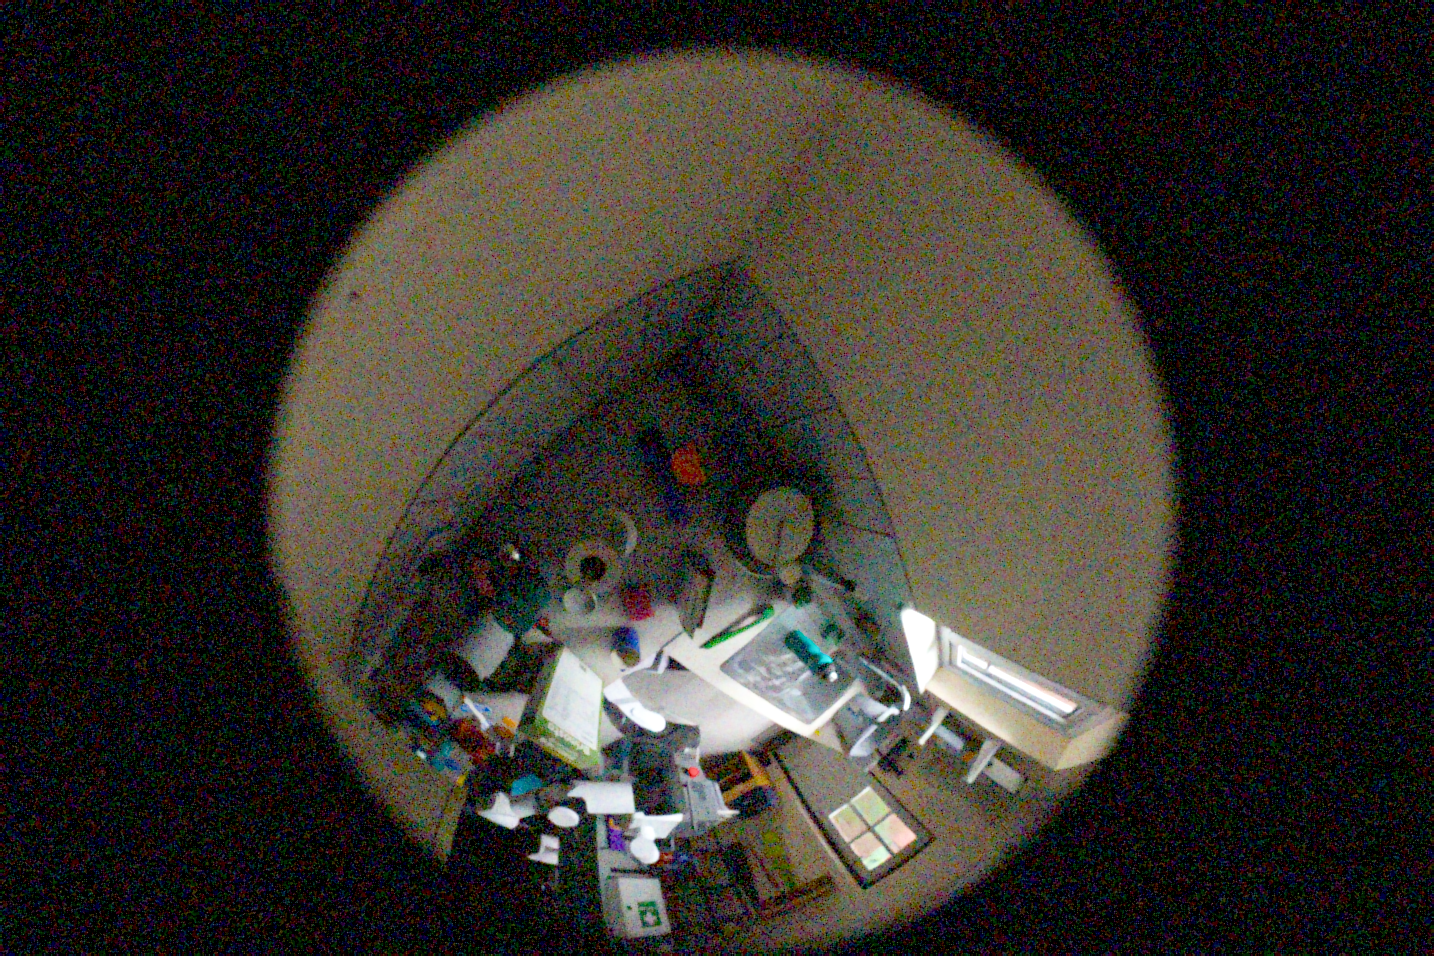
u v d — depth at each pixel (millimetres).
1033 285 58
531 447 433
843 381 338
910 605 559
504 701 507
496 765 318
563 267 143
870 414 339
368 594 153
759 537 513
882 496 437
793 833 1110
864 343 261
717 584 689
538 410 338
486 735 473
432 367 113
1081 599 112
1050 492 138
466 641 342
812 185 129
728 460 629
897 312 194
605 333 291
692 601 521
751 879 697
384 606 214
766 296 321
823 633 843
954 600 394
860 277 194
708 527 662
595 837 683
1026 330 89
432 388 129
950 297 134
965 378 178
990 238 61
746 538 511
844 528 632
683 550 648
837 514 618
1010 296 83
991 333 123
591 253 148
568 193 74
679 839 1311
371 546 141
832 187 120
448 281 68
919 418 267
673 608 658
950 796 674
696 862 872
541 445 470
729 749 1981
